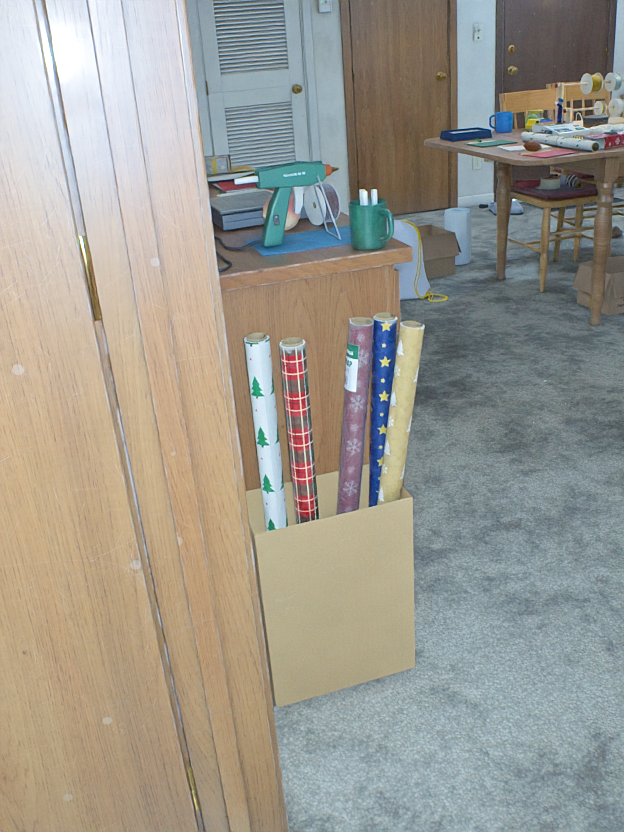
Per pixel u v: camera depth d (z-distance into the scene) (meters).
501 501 2.230
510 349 3.270
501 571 1.942
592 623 1.747
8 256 0.744
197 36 4.927
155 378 0.864
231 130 5.256
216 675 1.054
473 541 2.066
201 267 0.842
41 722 0.974
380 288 1.511
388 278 1.508
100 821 1.067
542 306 3.738
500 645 1.709
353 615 1.560
